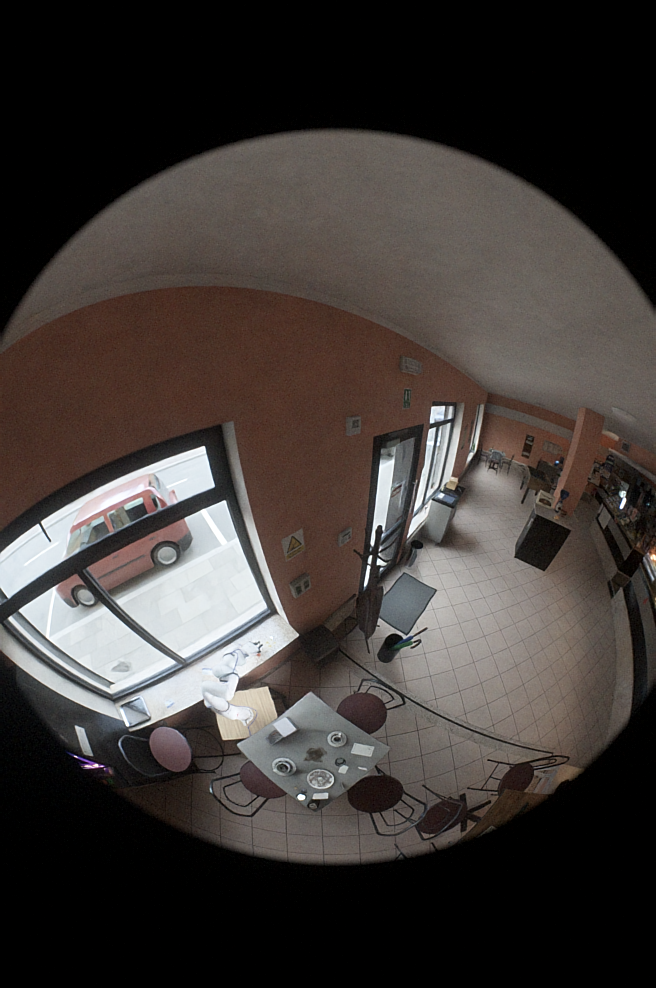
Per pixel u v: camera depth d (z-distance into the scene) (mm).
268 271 424
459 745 728
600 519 2678
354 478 1433
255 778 423
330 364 924
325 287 604
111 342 256
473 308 573
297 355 778
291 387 830
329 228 223
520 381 2042
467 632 1996
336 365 953
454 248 222
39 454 170
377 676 1599
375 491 1736
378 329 1052
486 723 888
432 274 401
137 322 288
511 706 935
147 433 482
